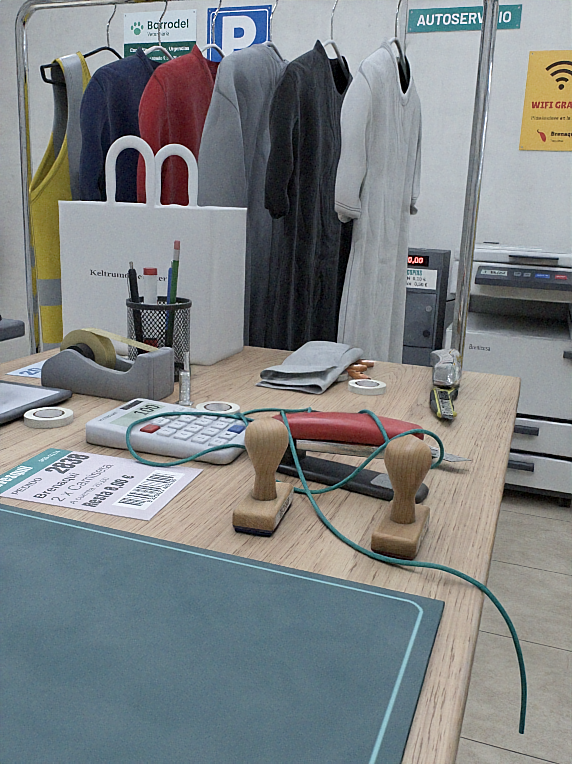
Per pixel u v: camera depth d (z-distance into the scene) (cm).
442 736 30.7
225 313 100.5
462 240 122.8
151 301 86.6
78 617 37.7
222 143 110.7
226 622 37.9
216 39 354.9
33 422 68.7
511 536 260.5
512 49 310.9
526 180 320.5
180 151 105.0
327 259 131.6
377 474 58.5
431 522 51.8
